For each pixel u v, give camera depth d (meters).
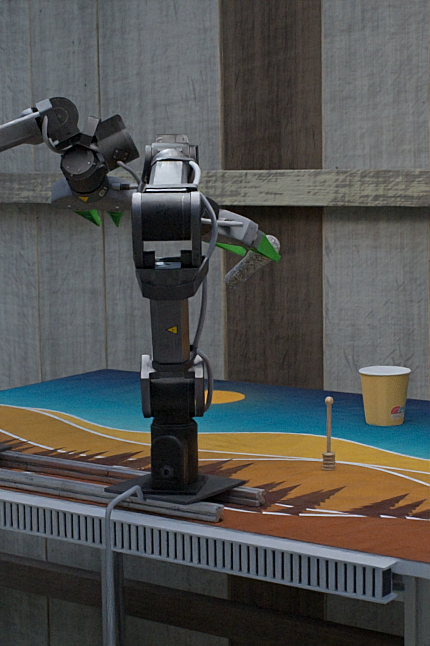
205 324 3.014
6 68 3.274
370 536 1.702
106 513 1.775
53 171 3.224
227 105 2.920
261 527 1.751
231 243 2.051
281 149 2.853
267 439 2.290
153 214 1.664
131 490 1.802
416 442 2.247
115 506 1.868
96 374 3.003
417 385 2.726
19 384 3.361
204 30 2.932
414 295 2.709
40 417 2.516
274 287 2.900
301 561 1.655
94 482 2.008
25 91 3.247
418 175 2.623
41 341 3.304
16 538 3.424
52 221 3.243
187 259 1.698
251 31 2.865
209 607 3.030
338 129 2.769
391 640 2.782
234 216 2.035
